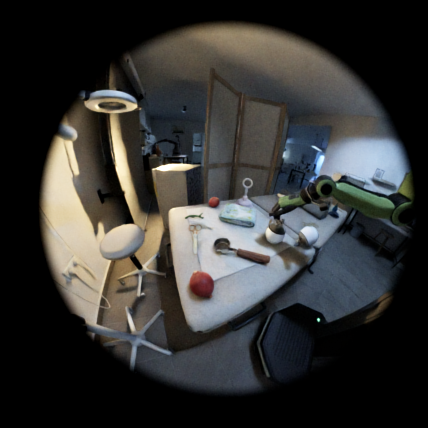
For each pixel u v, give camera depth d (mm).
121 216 1286
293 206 377
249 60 906
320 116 1937
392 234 978
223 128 825
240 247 471
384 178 1146
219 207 771
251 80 1374
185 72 1185
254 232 569
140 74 1008
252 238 528
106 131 872
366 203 218
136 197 1435
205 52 794
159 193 1219
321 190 293
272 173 1222
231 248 441
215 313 243
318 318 468
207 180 902
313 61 644
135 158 1457
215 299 278
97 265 618
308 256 445
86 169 620
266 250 465
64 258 330
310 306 715
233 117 862
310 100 1517
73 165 465
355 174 1643
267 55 766
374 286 719
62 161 359
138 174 1609
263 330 496
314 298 775
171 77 1271
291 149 7638
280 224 467
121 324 458
